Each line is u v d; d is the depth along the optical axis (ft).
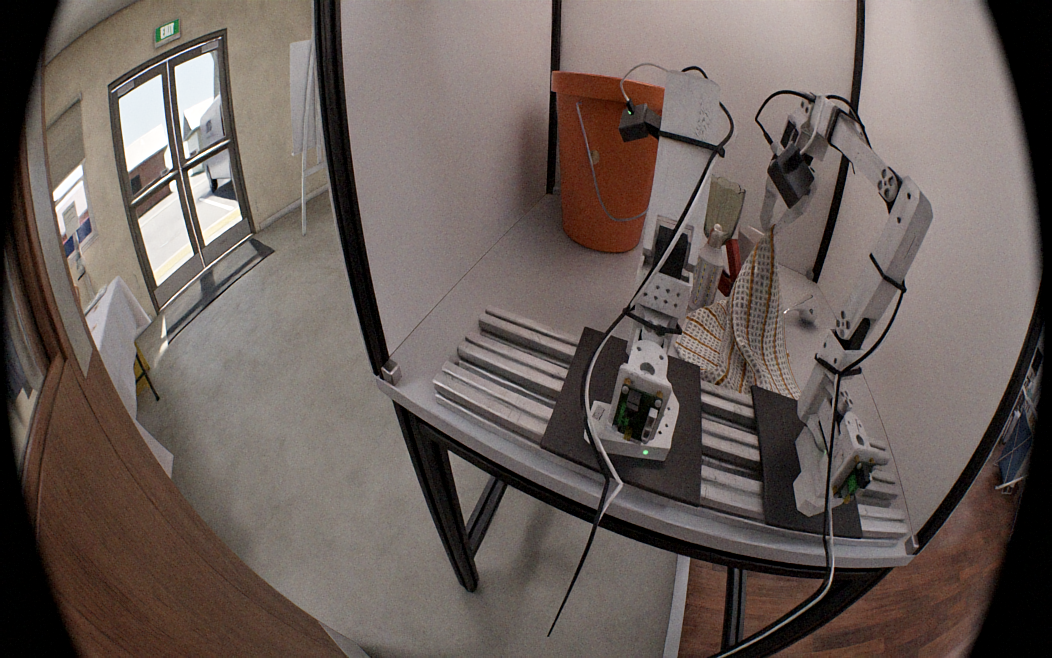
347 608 2.258
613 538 3.019
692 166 0.752
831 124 0.579
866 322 0.546
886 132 0.867
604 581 2.682
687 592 2.458
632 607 2.450
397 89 1.010
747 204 2.096
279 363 4.644
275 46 7.687
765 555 0.692
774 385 1.091
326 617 2.121
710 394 1.055
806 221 1.851
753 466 0.826
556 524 3.171
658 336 0.854
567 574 2.762
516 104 1.932
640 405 0.717
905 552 0.352
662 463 0.828
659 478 0.794
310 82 6.758
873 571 0.494
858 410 0.960
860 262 1.280
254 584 0.944
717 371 1.140
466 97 1.423
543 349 1.253
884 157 0.930
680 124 0.747
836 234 1.632
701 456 0.832
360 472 3.451
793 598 1.993
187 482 2.512
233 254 8.003
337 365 4.754
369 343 1.140
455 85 1.320
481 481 3.540
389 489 3.347
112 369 1.215
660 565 2.731
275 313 5.703
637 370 0.726
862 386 1.068
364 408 4.184
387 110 0.996
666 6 1.758
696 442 0.869
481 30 1.376
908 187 0.302
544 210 2.538
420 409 1.143
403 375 1.230
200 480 2.644
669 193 0.793
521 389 1.153
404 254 1.278
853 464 0.480
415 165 1.217
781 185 0.769
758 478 0.834
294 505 2.929
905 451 0.598
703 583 2.488
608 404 0.932
